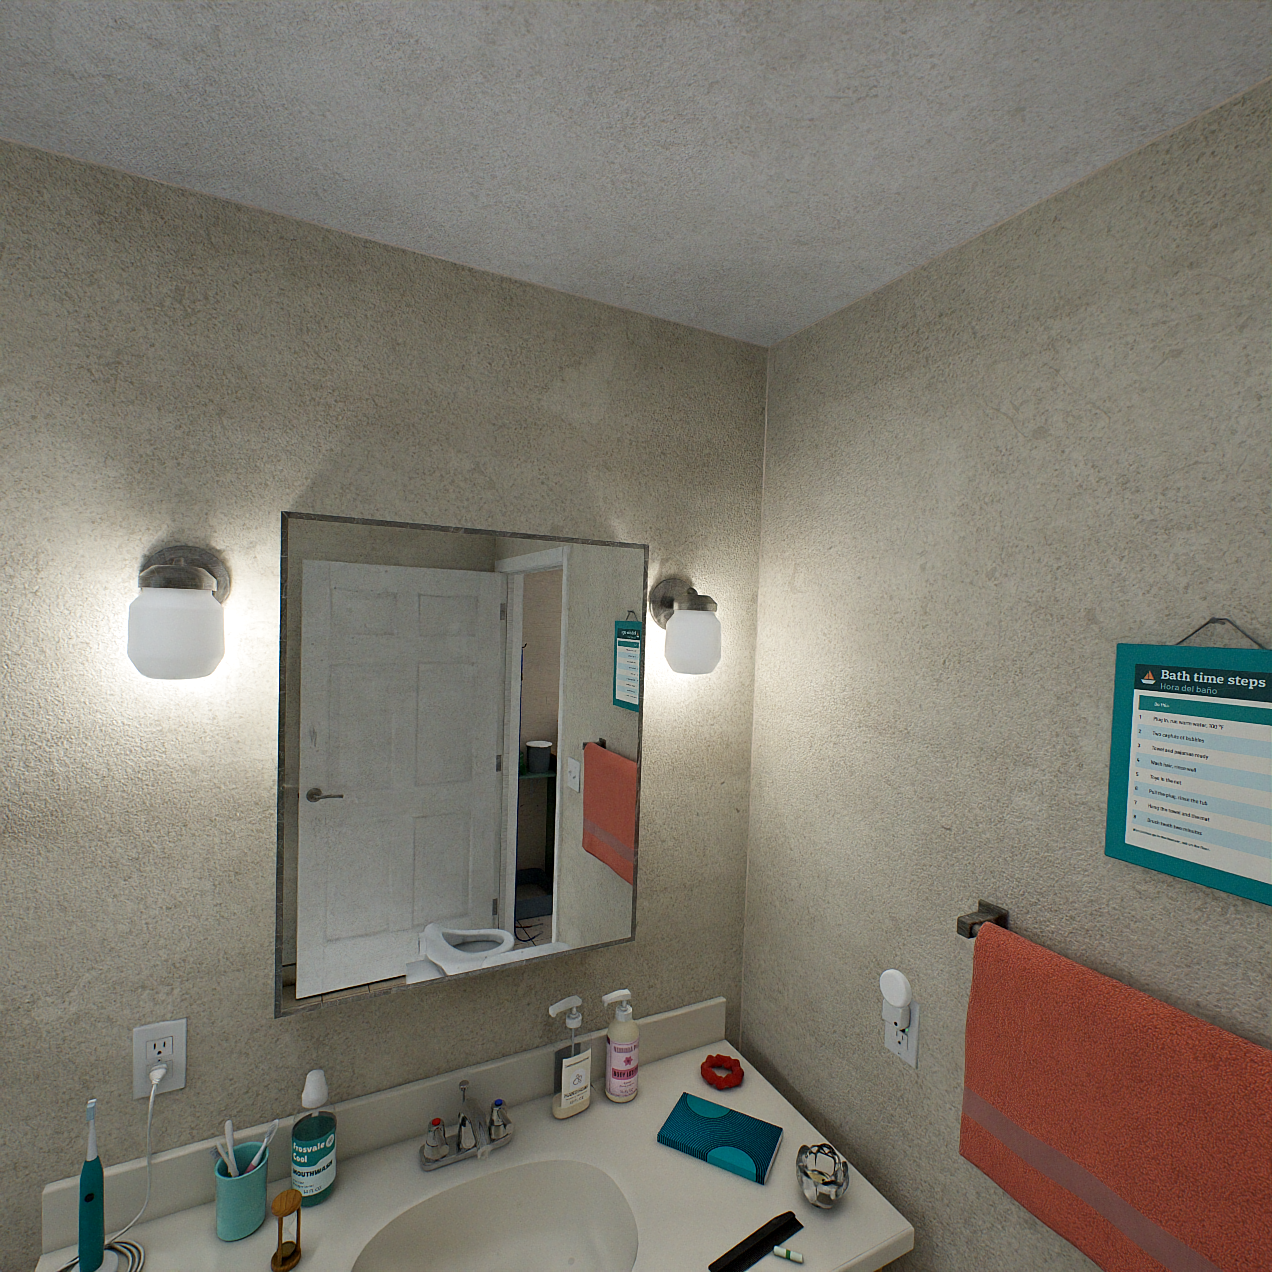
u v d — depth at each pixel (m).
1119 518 0.886
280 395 1.096
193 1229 1.040
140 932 1.045
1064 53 0.732
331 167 0.964
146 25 0.737
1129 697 0.856
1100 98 0.792
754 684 1.572
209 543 1.061
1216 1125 0.716
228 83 0.815
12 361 0.942
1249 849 0.748
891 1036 1.201
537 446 1.300
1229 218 0.785
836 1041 1.327
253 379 1.077
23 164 0.937
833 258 1.158
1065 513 0.948
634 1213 1.099
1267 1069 0.685
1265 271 0.756
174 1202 1.066
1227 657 0.767
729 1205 1.116
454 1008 1.281
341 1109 1.175
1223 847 0.769
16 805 0.969
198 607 0.945
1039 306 0.984
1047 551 0.969
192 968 1.080
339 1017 1.186
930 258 1.148
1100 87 0.776
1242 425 0.772
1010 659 1.017
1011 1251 1.004
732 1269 1.004
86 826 1.007
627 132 0.874
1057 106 0.806
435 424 1.210
